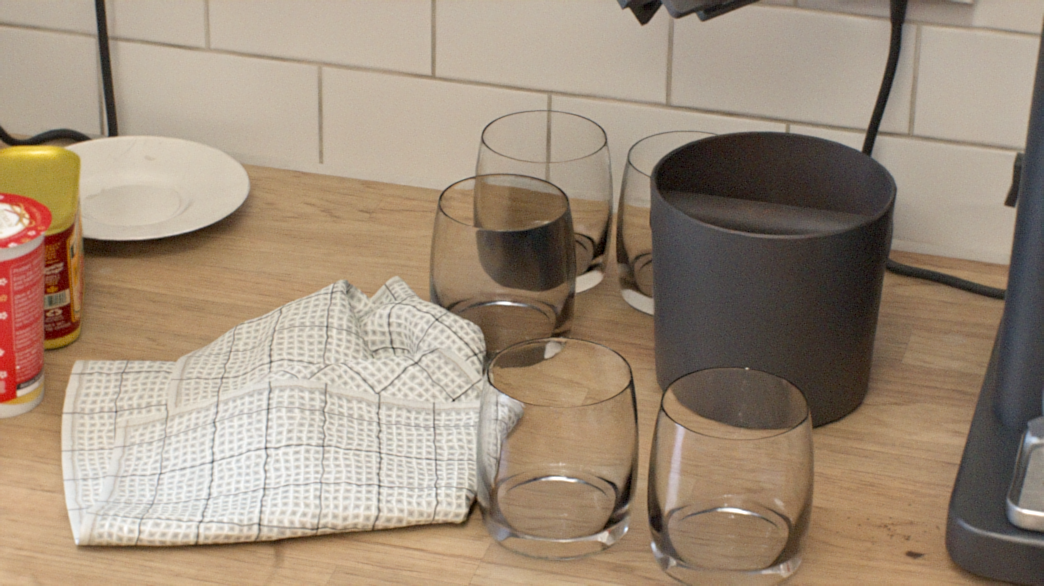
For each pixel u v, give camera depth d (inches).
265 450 63.88
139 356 69.36
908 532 63.27
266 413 64.69
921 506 64.18
